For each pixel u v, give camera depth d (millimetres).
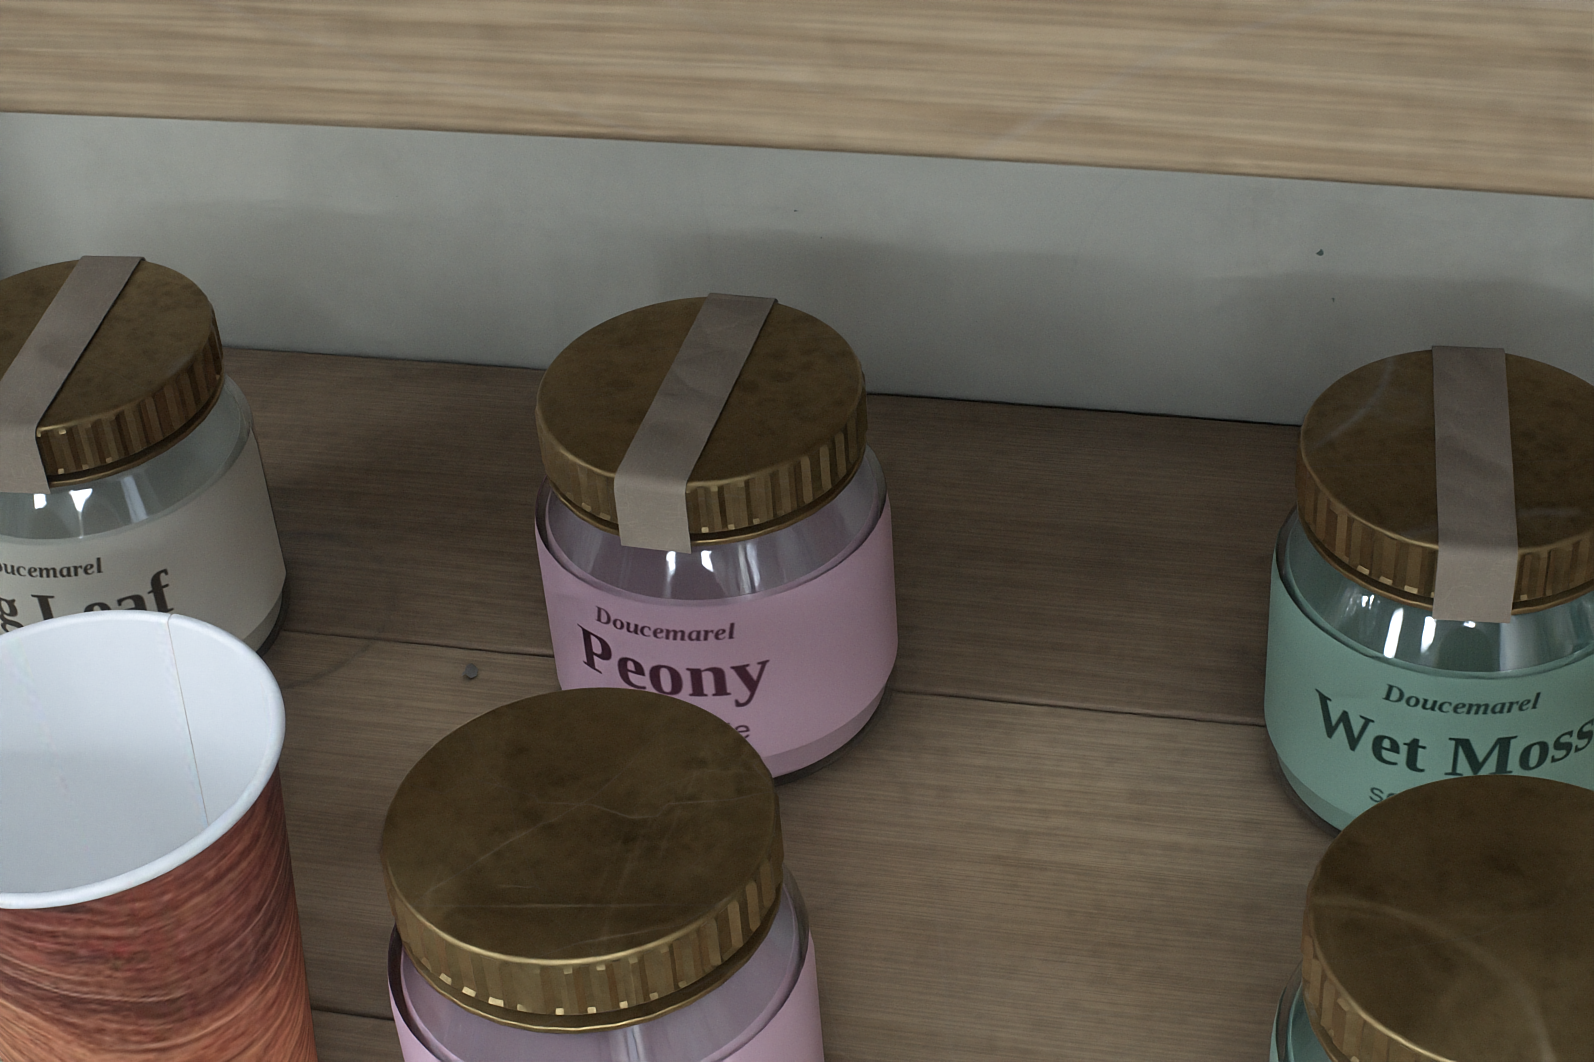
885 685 662
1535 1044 447
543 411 612
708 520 594
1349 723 589
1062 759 646
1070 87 279
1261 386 743
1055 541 711
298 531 736
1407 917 472
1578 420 584
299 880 630
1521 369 600
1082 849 622
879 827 632
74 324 654
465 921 487
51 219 800
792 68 285
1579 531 555
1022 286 740
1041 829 628
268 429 775
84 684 536
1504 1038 449
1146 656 673
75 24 301
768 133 291
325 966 608
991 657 677
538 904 489
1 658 526
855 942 604
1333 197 701
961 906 610
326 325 802
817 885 619
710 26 284
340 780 657
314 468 759
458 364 795
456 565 720
